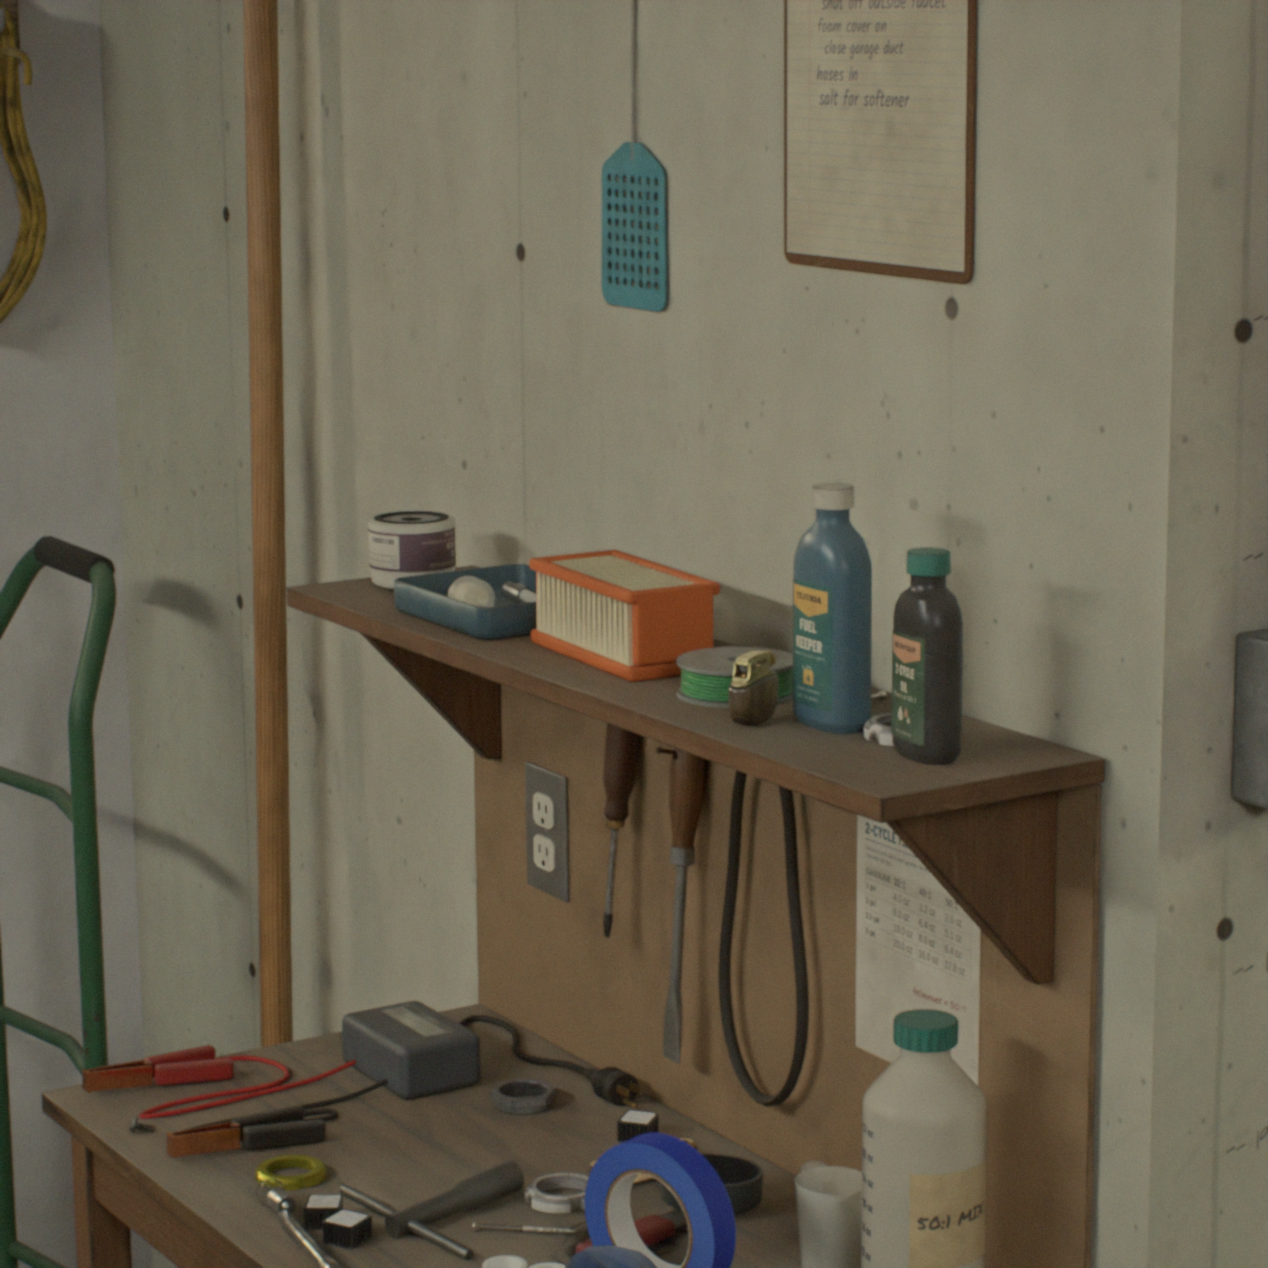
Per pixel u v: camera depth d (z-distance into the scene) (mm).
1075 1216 2168
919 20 2168
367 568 3013
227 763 3356
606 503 2616
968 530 2197
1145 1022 2094
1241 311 2020
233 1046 3432
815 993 2414
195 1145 2510
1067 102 2052
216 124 3190
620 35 2512
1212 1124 2133
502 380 2743
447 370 2828
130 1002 3645
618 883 2653
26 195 3354
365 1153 2527
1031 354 2115
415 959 3023
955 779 2035
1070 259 2068
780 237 2352
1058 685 2131
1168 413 2003
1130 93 1999
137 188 3383
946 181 2163
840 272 2292
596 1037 2716
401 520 2690
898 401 2249
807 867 2403
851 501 2146
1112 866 2104
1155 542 2029
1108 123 2020
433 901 2976
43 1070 3600
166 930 3559
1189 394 2008
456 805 2912
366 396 2972
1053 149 2070
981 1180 2150
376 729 3037
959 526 2205
